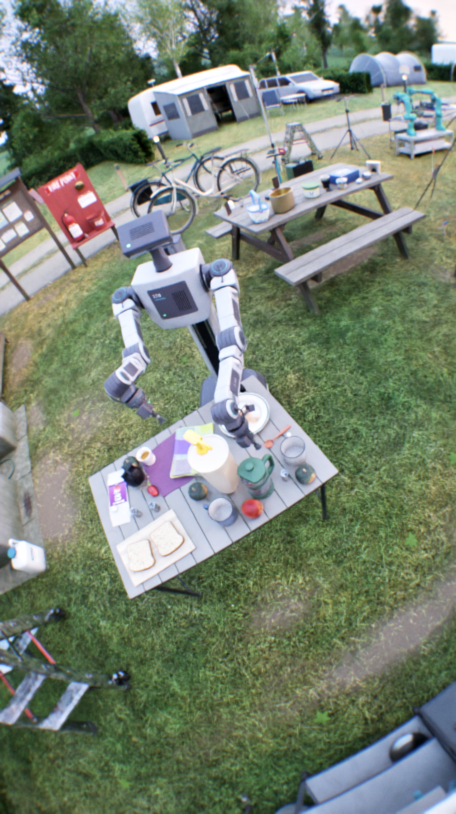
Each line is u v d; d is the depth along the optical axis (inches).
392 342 88.22
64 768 41.34
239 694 48.56
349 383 84.47
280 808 31.20
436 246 108.19
